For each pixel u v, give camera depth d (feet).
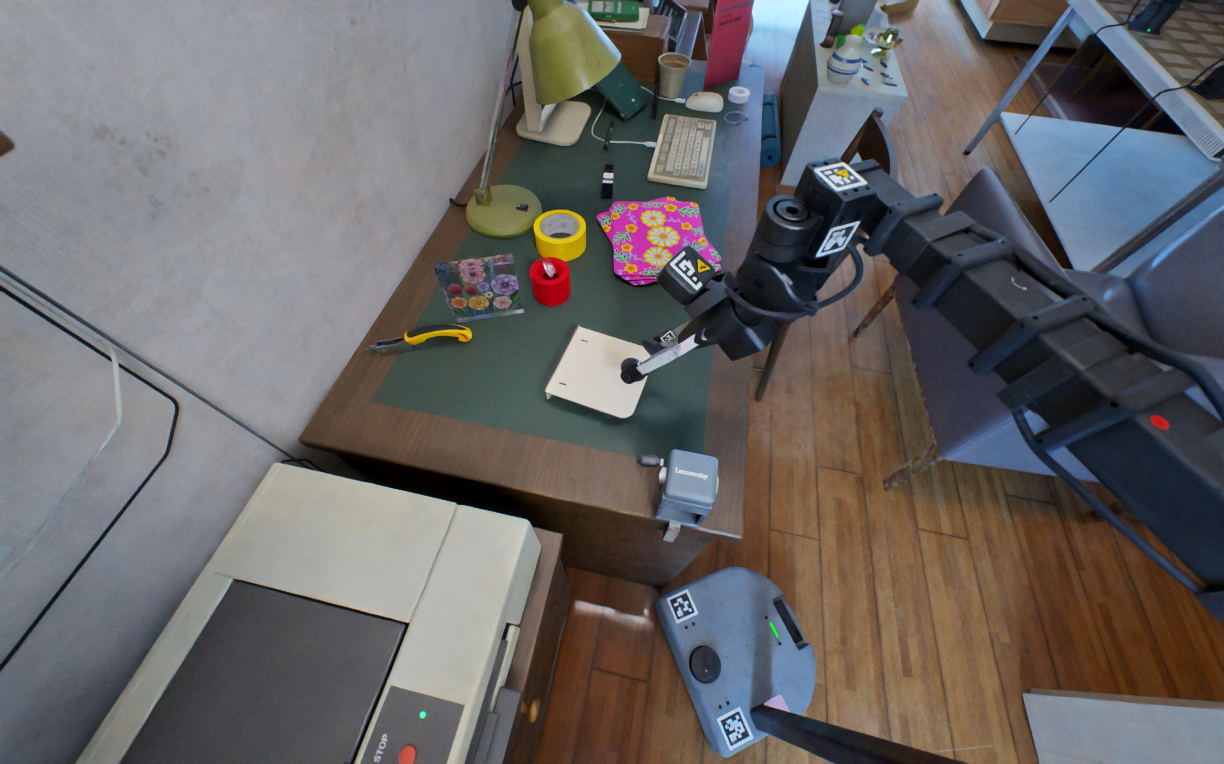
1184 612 4.161
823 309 6.115
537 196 3.375
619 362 2.419
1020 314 0.946
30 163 1.211
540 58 2.175
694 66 4.615
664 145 3.656
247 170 1.809
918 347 4.406
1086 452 0.889
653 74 4.325
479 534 1.638
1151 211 6.268
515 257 3.010
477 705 1.422
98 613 1.583
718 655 3.438
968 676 3.845
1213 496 0.739
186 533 1.848
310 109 2.046
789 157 7.323
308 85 2.012
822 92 6.391
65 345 1.355
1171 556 4.434
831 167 1.167
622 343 2.490
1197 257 3.814
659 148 3.671
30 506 1.346
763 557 4.336
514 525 1.658
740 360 2.590
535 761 3.473
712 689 3.319
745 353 1.570
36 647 1.426
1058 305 0.927
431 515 1.671
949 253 1.056
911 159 8.175
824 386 5.430
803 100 7.106
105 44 1.314
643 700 3.699
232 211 1.781
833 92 6.356
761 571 4.266
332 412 2.344
